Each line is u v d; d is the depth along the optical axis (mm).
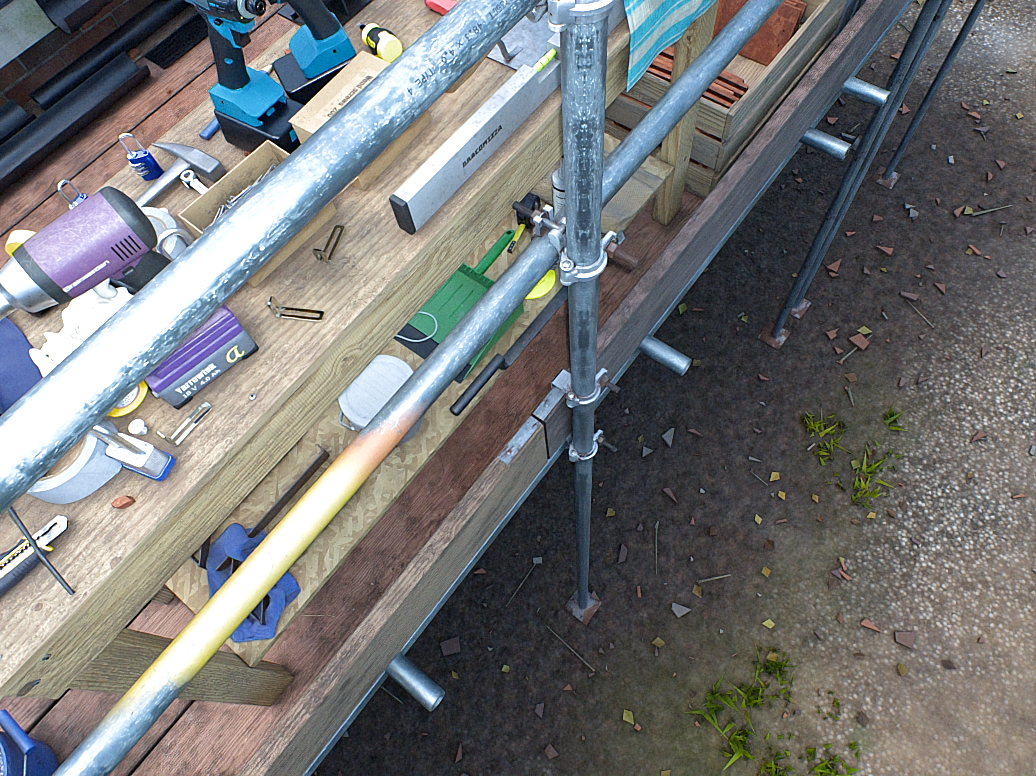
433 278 1013
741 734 3552
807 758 3501
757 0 1241
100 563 771
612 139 1735
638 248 1858
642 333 1737
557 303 1544
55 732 1461
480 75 1044
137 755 1429
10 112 2226
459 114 1014
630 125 1870
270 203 568
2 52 2049
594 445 1739
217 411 839
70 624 759
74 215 645
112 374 520
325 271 914
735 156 1844
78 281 651
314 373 902
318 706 1269
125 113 2231
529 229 1639
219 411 839
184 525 853
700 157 1797
